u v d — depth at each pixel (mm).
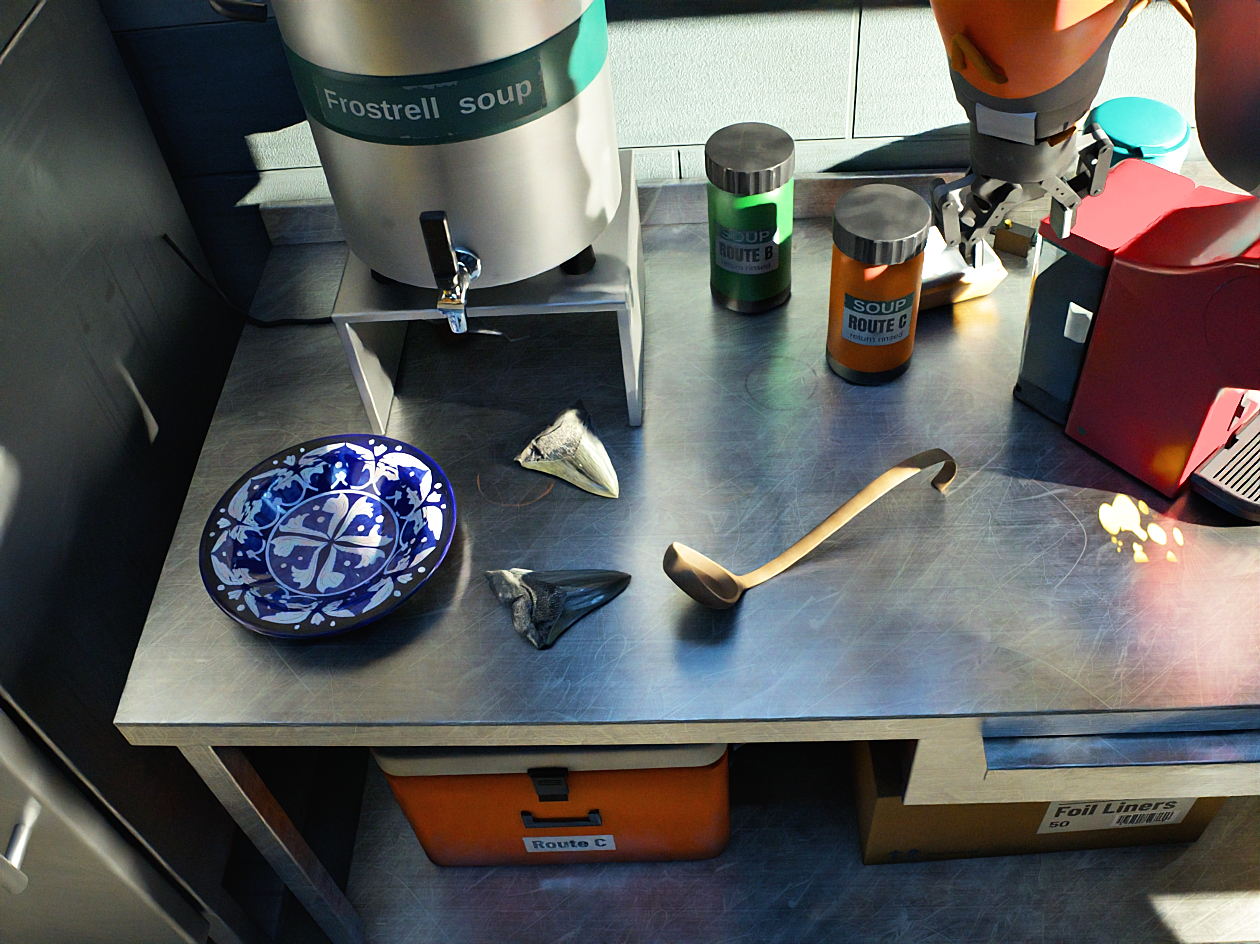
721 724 1037
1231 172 701
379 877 1691
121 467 1274
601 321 1369
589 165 1049
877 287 1166
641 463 1226
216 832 1479
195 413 1465
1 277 1057
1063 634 1056
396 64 905
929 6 1257
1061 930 1562
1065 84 749
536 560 1157
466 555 1168
